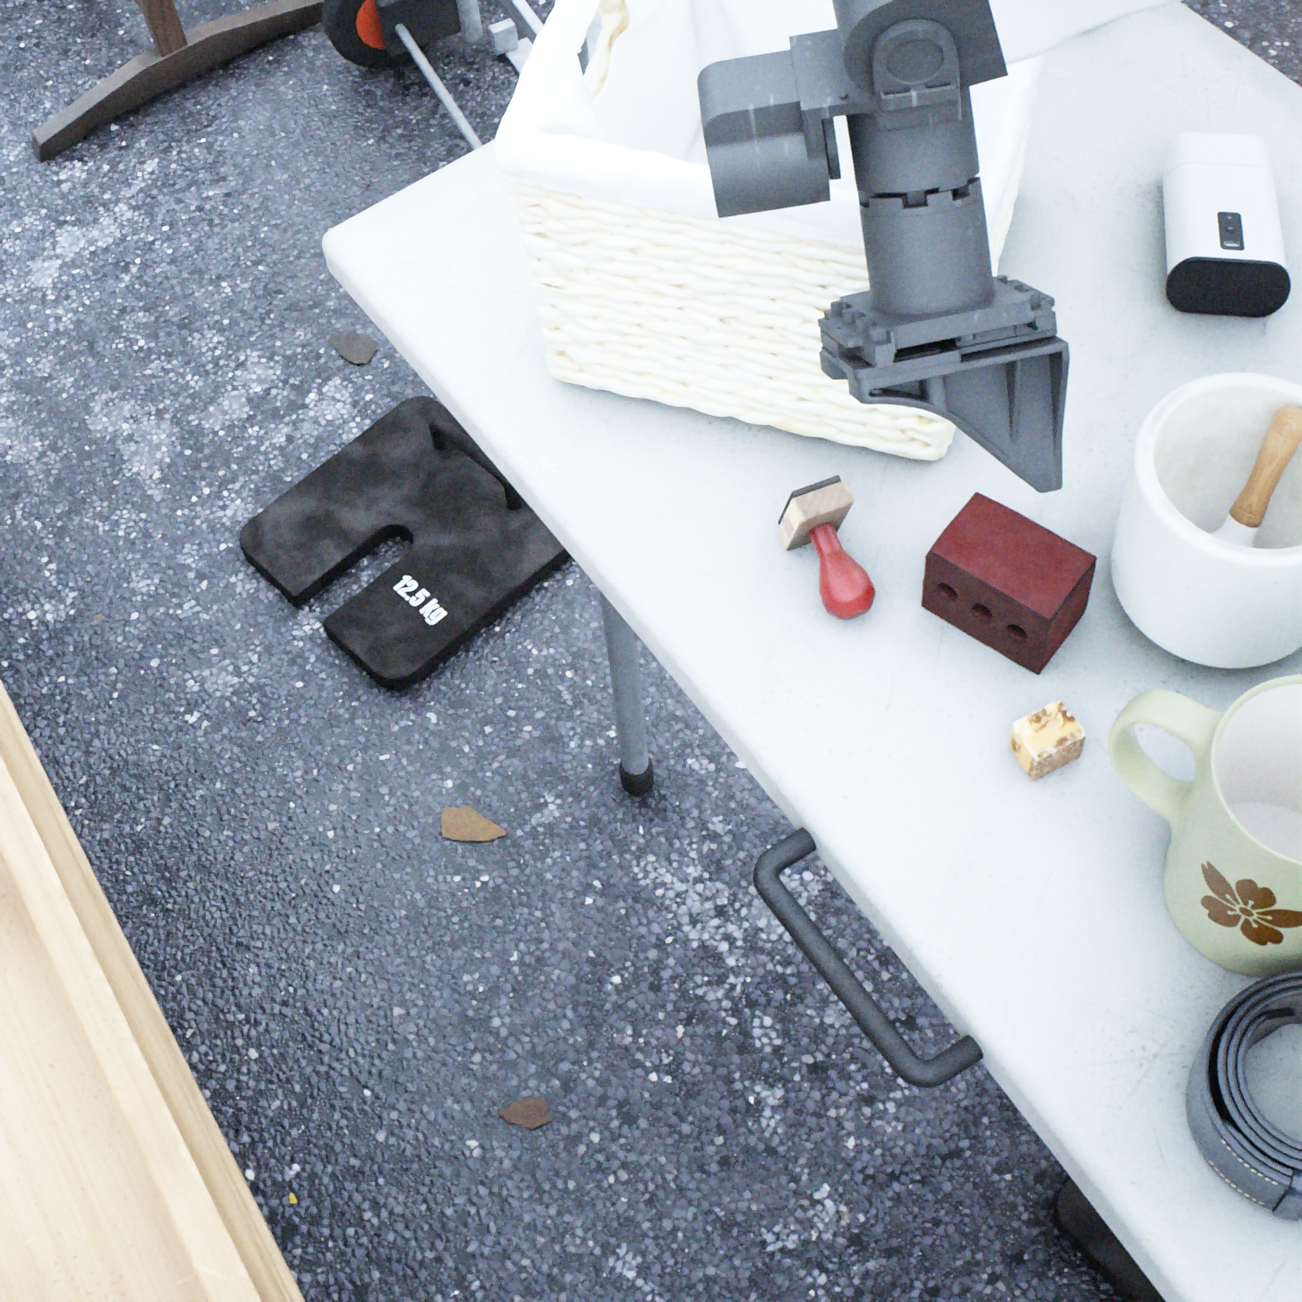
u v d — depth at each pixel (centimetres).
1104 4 70.1
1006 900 87.6
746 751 97.6
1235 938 79.8
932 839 90.5
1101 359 103.1
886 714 95.0
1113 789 89.0
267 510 205.6
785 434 106.5
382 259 123.0
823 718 96.0
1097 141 112.1
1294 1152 73.3
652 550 104.7
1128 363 102.5
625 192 94.7
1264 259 98.5
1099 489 98.6
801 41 79.4
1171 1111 79.6
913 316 80.5
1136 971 83.7
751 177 80.5
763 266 95.1
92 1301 79.5
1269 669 89.8
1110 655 93.0
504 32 236.7
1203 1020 81.4
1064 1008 83.8
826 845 93.1
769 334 99.5
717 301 99.2
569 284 103.8
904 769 93.1
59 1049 86.8
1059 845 88.3
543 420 112.0
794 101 77.8
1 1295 80.7
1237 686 89.9
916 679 95.6
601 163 94.1
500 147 97.0
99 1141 83.7
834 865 93.2
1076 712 91.9
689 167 91.9
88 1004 75.5
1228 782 84.3
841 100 76.7
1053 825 89.0
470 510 198.1
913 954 88.6
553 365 111.3
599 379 109.9
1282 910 75.9
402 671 189.4
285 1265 135.6
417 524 199.0
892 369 80.5
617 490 107.7
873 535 101.2
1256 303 100.6
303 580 199.1
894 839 91.1
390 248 123.4
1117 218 108.4
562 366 110.9
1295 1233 74.8
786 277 95.3
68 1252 81.1
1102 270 106.6
